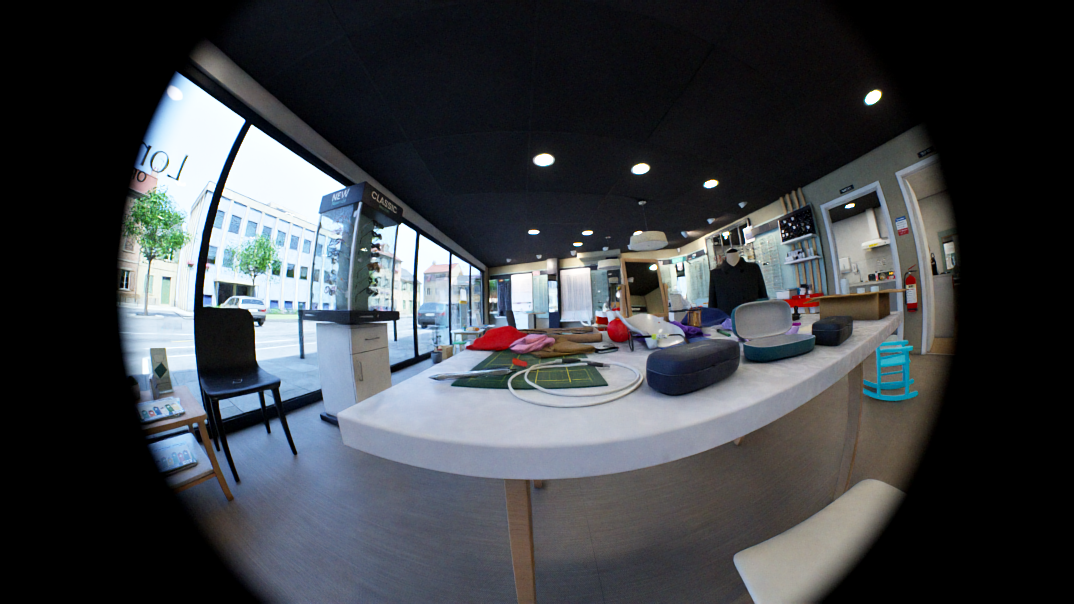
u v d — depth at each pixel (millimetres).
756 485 473
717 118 1323
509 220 3998
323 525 318
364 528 395
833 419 524
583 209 3597
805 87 583
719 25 526
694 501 543
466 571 341
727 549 270
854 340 167
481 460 149
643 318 575
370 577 213
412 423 169
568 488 785
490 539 492
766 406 146
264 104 556
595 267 6864
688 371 204
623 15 665
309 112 935
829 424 515
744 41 548
